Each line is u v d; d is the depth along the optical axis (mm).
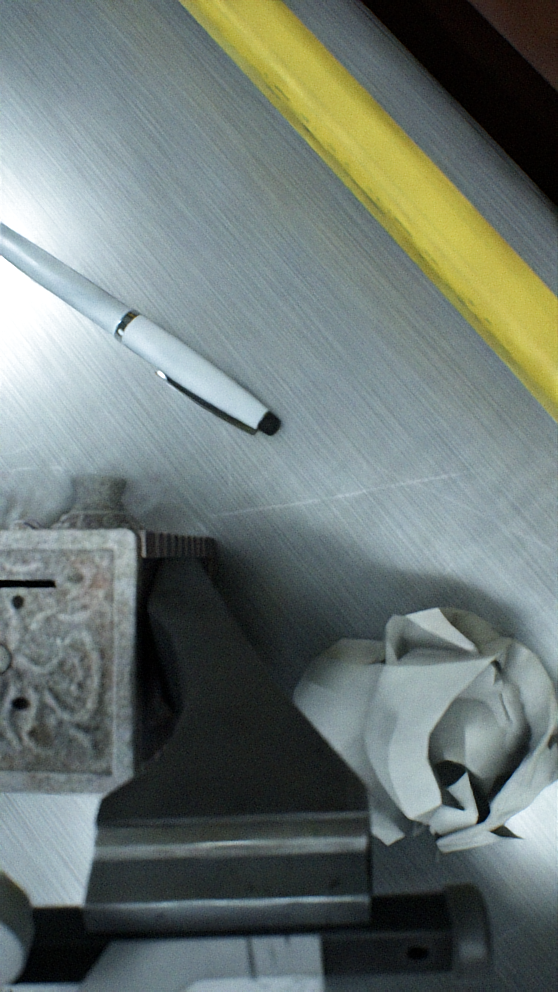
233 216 266
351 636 250
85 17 279
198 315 265
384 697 198
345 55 264
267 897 113
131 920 115
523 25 186
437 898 117
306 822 122
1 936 99
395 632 215
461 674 196
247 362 261
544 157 266
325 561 253
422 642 211
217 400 252
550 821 238
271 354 260
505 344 202
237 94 269
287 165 264
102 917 115
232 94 269
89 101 276
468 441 249
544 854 237
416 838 243
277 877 116
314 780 128
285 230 263
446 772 208
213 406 261
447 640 204
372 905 117
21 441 271
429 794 191
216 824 123
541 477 245
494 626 228
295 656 252
